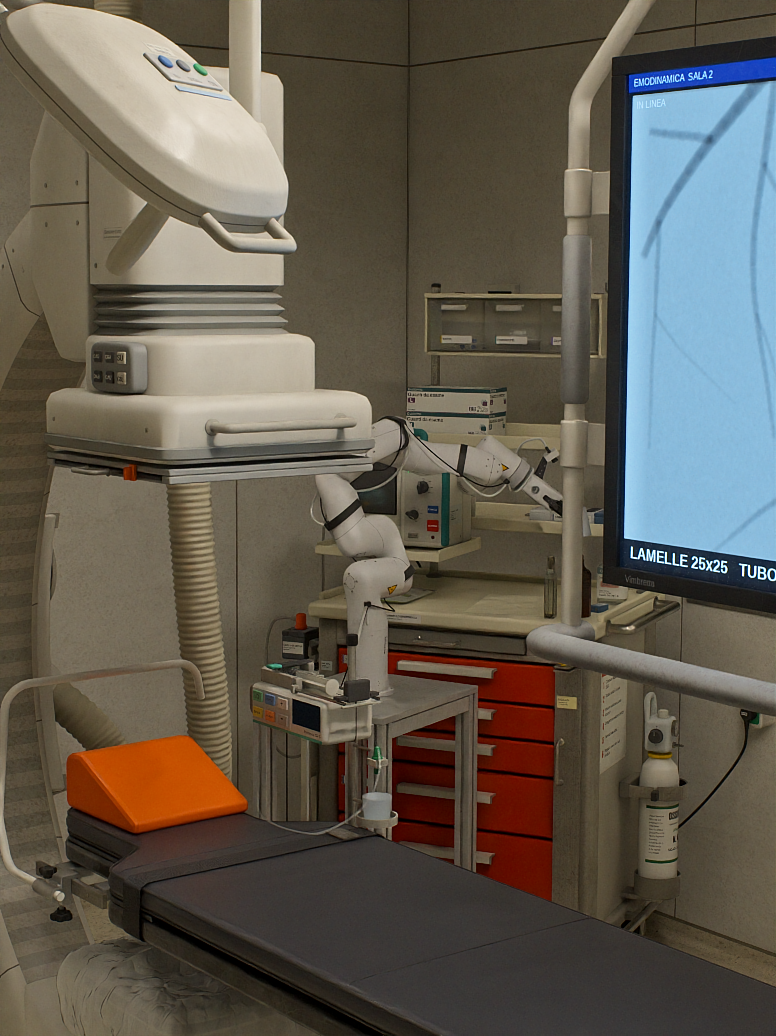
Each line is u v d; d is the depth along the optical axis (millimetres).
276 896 2880
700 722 5184
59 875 3243
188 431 2869
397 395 6093
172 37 5470
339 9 5813
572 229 2883
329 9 5791
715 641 5120
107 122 1768
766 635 4975
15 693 3325
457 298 5190
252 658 5848
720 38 4962
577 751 4626
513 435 5164
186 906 2845
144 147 1767
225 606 5769
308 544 5935
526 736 4689
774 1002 2462
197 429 2878
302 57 5749
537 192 5560
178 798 3288
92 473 2970
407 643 4796
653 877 4890
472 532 5901
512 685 4690
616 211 2768
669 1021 2397
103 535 5488
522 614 4716
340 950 2645
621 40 2784
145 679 5621
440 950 2648
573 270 2882
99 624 5508
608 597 4853
